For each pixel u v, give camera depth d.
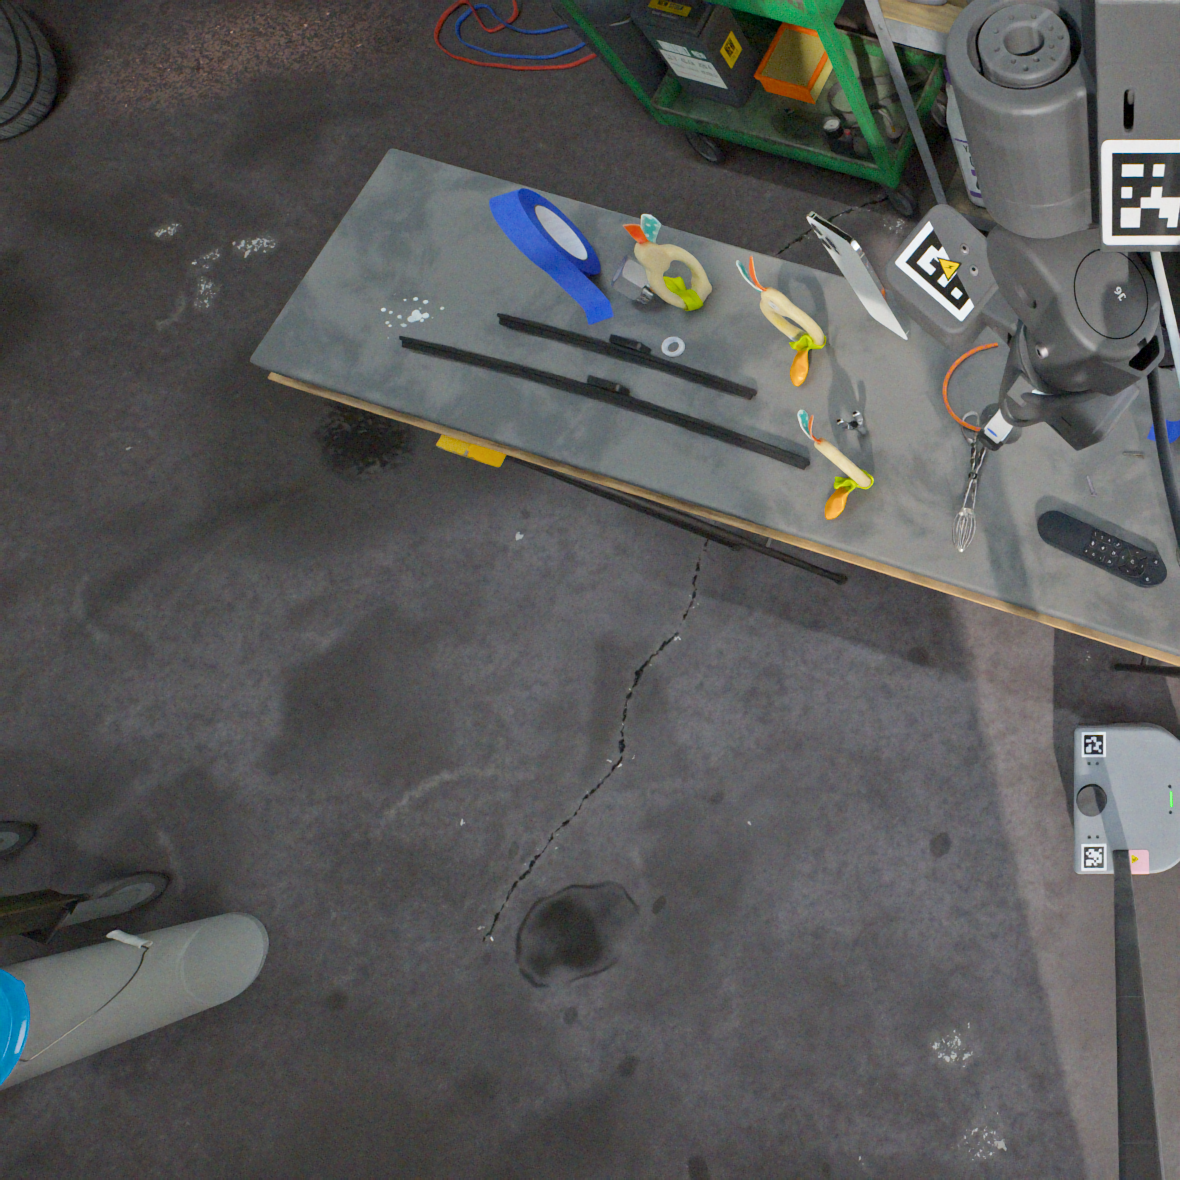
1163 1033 1.172
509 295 0.647
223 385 1.437
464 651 1.314
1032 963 1.195
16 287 1.488
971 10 0.125
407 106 1.600
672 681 1.303
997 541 0.594
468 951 1.196
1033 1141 1.135
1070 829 1.246
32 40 1.538
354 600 1.335
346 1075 1.152
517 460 0.718
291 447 1.407
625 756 1.271
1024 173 0.136
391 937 1.200
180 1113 1.138
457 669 1.306
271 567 1.349
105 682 1.297
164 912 1.208
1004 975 1.191
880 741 1.279
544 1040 1.165
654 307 0.645
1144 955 1.199
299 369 0.628
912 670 1.309
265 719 1.283
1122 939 0.716
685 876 1.225
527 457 0.642
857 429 0.598
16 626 1.321
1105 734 1.129
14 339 1.459
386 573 1.348
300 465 1.398
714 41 1.322
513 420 0.618
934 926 1.208
